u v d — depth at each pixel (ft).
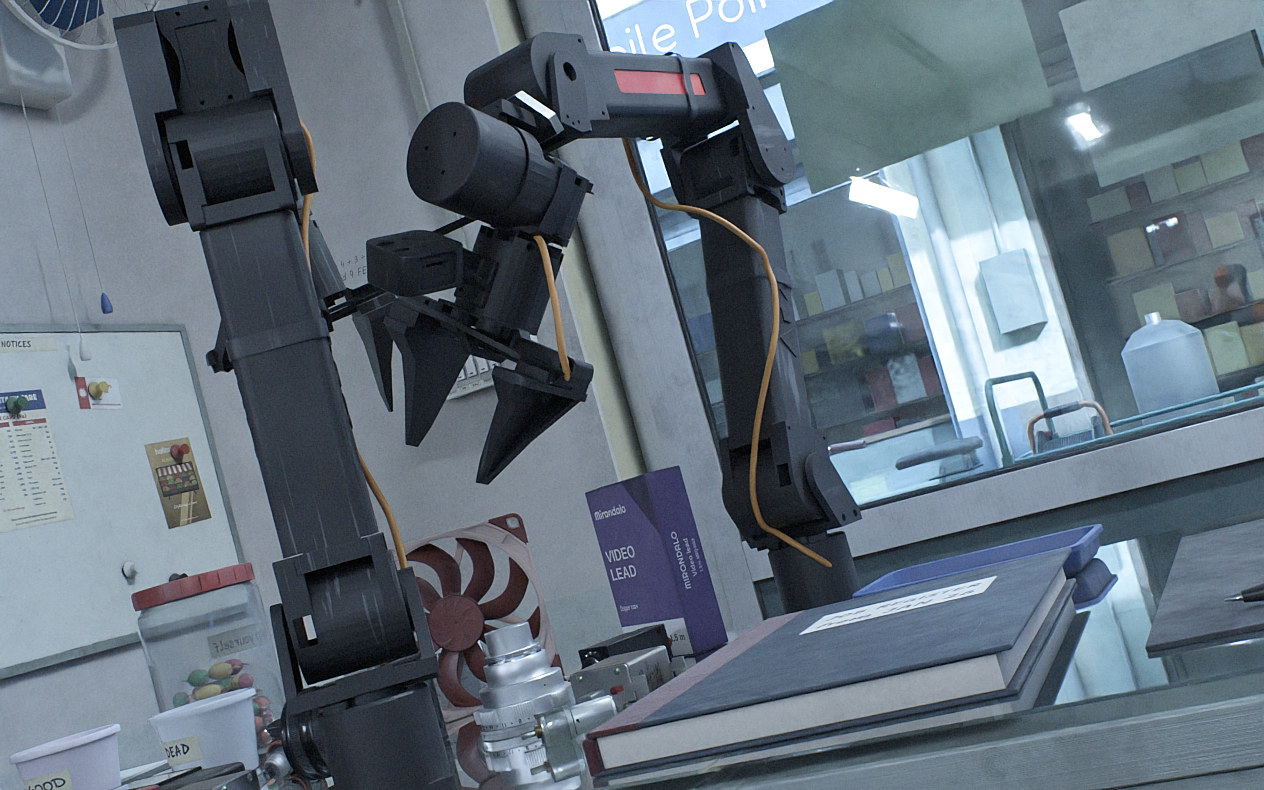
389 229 8.456
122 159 8.116
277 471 2.412
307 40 8.654
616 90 3.081
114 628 7.048
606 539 3.575
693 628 3.377
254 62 2.476
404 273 2.615
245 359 2.421
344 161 8.577
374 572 2.431
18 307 7.140
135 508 7.395
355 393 8.631
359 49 8.485
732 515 3.331
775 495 3.253
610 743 2.150
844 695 2.001
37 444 6.944
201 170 2.426
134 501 7.402
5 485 6.708
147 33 2.464
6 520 6.657
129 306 7.834
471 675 3.766
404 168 8.386
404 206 8.400
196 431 7.960
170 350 7.958
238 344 2.419
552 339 7.999
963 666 1.933
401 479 8.512
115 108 8.184
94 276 7.664
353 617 2.393
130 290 7.876
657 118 3.247
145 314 7.927
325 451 2.428
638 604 3.512
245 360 2.421
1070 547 2.855
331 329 3.326
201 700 3.724
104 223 7.844
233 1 2.502
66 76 7.577
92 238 7.730
